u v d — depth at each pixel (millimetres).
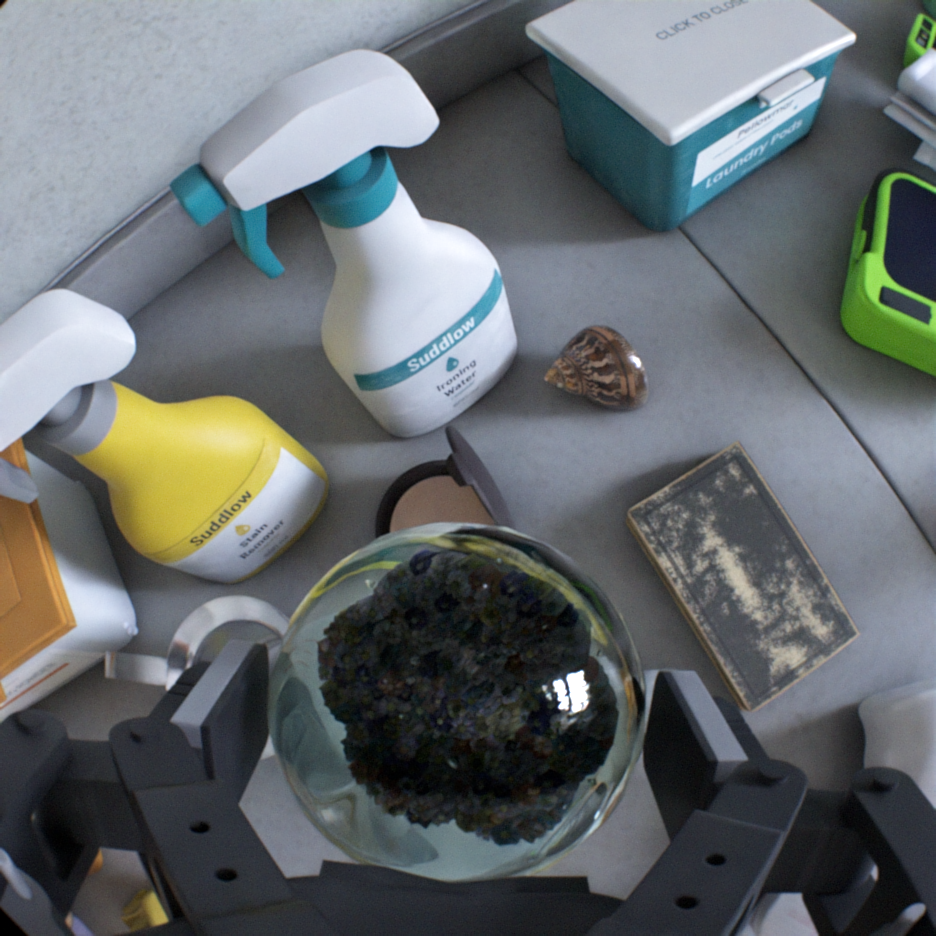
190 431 332
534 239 490
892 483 412
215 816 75
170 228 479
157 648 451
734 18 377
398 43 470
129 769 88
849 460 420
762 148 442
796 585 385
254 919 56
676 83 366
